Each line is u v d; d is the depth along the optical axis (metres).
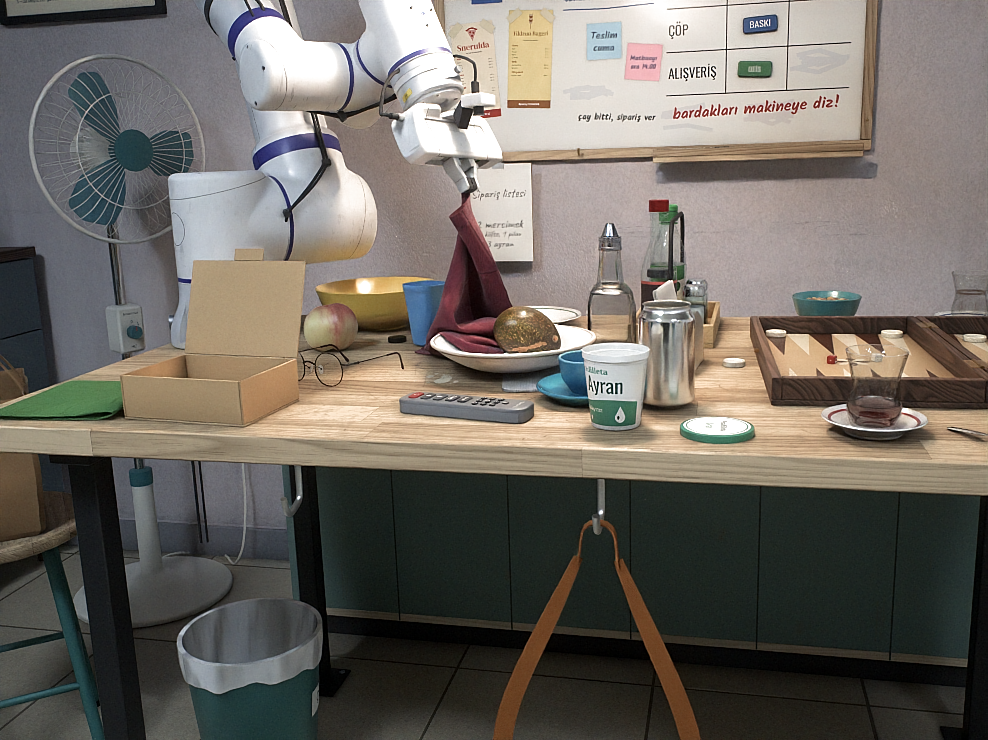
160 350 1.595
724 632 1.941
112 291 2.547
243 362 1.245
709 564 1.917
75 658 1.668
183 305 1.601
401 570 2.078
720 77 2.081
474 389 1.261
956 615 1.828
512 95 2.188
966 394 1.090
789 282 2.152
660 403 1.121
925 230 2.065
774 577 1.893
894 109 2.028
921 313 2.103
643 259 2.214
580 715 1.838
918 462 0.927
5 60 2.472
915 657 1.864
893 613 1.855
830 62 2.025
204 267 1.280
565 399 1.142
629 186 2.186
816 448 0.972
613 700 1.884
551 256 2.261
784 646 1.919
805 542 1.864
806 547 1.866
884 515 1.818
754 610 1.917
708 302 1.671
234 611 1.743
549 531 1.980
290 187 1.638
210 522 2.634
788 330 1.515
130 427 1.136
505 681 1.965
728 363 1.332
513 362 1.248
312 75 1.397
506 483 1.979
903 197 2.061
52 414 1.180
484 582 2.039
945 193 2.041
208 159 2.404
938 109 2.009
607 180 2.194
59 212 2.035
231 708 1.559
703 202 2.157
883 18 1.996
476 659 2.053
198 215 1.547
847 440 0.994
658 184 2.170
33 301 2.525
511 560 2.014
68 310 2.591
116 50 2.397
